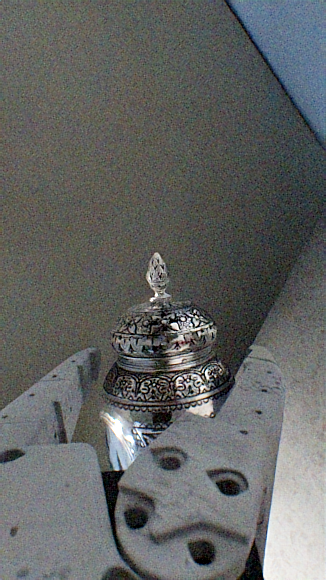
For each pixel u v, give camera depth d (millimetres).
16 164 274
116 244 339
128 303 364
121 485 51
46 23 260
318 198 490
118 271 348
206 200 384
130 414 106
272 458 73
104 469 405
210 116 359
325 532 230
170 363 110
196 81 340
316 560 228
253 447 60
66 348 339
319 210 499
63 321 330
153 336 108
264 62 379
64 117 284
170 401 105
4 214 278
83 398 117
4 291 294
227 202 401
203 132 359
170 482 51
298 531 241
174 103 333
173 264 382
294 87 400
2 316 298
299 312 311
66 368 111
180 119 341
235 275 440
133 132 319
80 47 277
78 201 308
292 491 255
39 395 97
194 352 112
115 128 309
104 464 403
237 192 406
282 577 237
